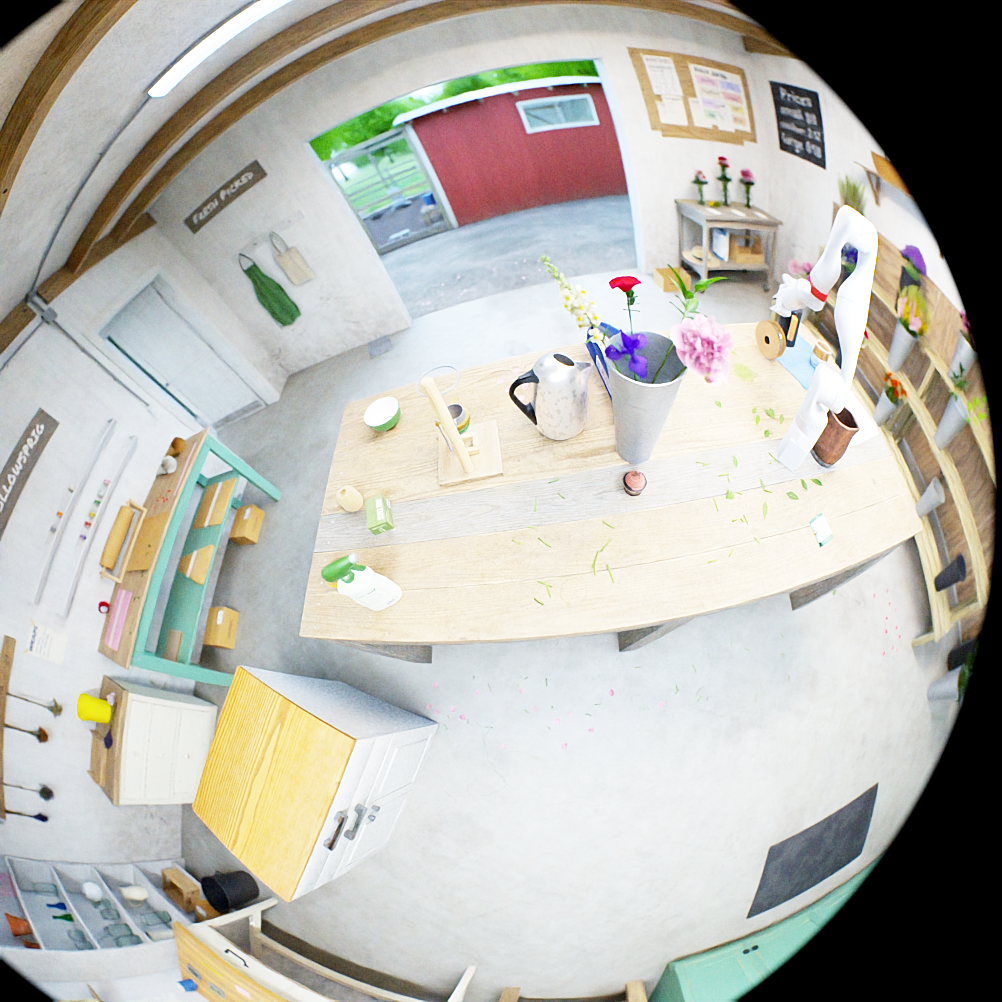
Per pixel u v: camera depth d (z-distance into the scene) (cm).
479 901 84.8
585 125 250.7
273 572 246.1
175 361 319.4
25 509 130.8
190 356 315.6
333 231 245.6
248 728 102.7
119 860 97.8
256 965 45.8
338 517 117.3
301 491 276.7
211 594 264.7
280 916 101.2
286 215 229.0
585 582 72.1
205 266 267.3
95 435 183.6
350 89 127.2
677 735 93.1
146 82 34.9
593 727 114.8
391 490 112.7
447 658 162.5
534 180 364.4
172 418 250.0
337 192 216.0
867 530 29.7
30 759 85.6
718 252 159.3
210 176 183.0
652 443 70.2
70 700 130.5
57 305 142.3
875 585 48.9
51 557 140.0
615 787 94.8
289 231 243.7
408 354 309.2
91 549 173.7
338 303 315.3
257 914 92.4
